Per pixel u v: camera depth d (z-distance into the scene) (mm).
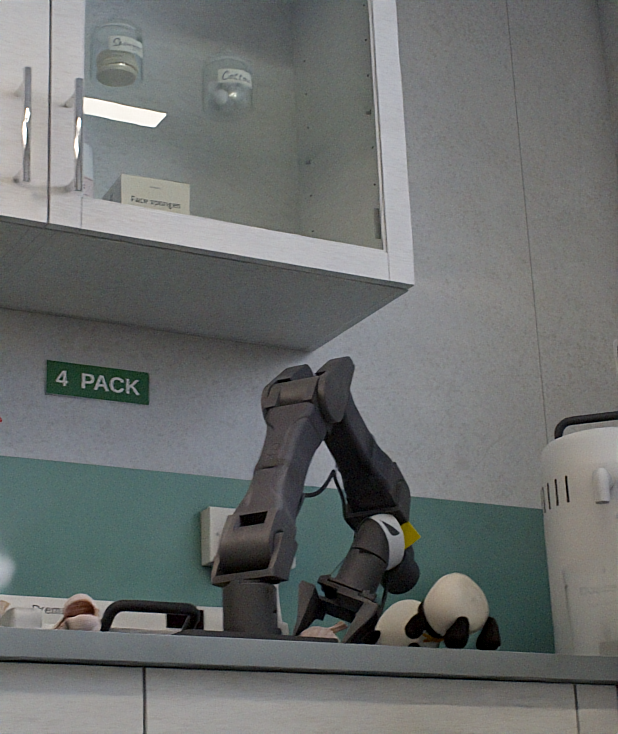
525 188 3102
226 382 2654
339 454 2226
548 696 2006
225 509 2540
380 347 2824
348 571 2220
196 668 1801
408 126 3009
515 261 3034
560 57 3257
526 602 2803
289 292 2491
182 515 2538
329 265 2423
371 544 2235
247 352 2691
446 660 1927
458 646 1966
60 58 2308
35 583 2389
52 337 2529
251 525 1927
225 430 2626
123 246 2299
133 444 2539
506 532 2828
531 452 2913
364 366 2796
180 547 2519
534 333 3002
